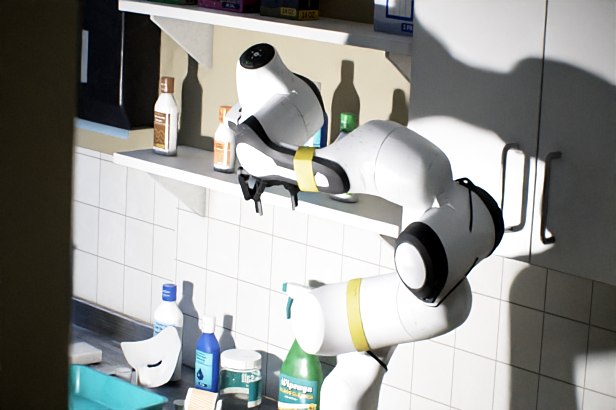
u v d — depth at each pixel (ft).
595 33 8.300
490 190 8.881
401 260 8.080
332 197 10.179
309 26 9.971
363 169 8.363
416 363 10.453
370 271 10.676
